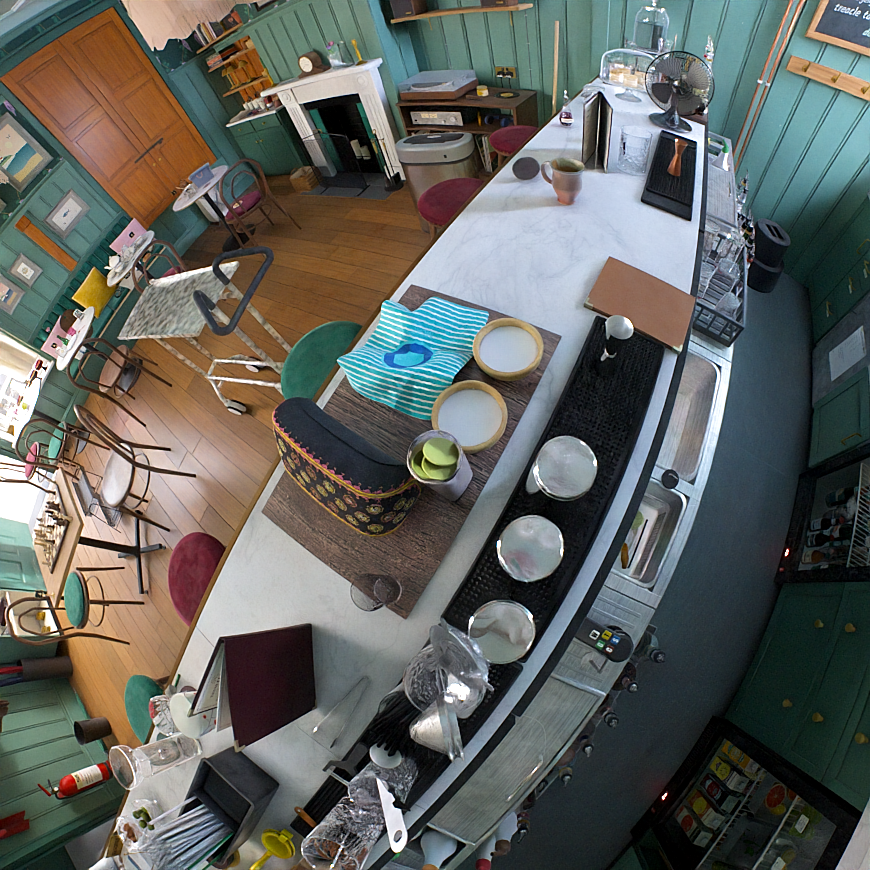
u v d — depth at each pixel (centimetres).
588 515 52.2
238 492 187.8
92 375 238.8
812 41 51.6
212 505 188.7
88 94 127.2
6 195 117.8
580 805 98.3
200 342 241.5
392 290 76.1
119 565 189.7
